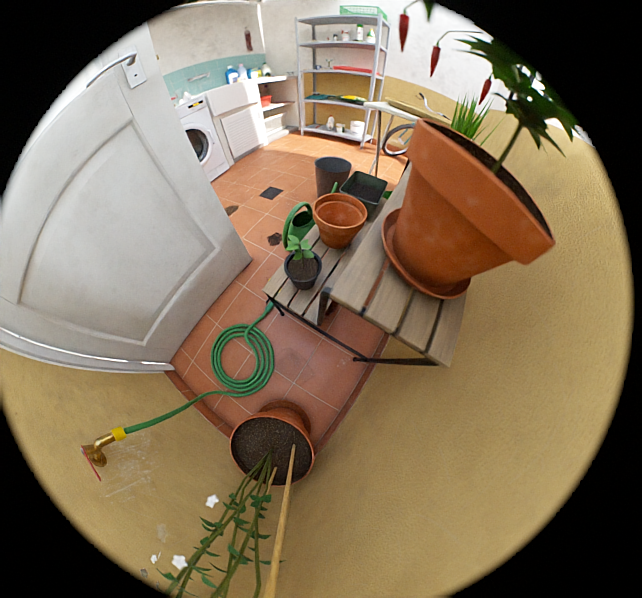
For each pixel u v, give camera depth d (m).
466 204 0.075
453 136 0.099
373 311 0.201
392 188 1.127
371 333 0.764
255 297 0.835
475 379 0.169
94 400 0.178
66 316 0.156
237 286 0.858
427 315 0.197
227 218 0.585
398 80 0.566
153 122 0.140
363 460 0.286
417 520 0.068
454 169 0.067
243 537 0.131
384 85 0.697
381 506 0.135
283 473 0.388
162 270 0.465
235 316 0.805
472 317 0.245
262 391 0.689
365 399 0.525
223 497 0.246
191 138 0.943
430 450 0.161
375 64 0.411
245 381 0.688
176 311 0.621
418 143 0.085
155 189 0.286
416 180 0.118
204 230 0.534
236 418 0.644
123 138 0.108
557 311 0.056
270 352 0.733
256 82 0.689
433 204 0.110
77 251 0.151
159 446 0.270
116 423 0.201
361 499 0.181
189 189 0.377
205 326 0.790
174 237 0.440
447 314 0.196
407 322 0.195
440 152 0.068
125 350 0.428
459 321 0.192
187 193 0.380
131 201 0.243
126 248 0.302
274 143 1.482
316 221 0.437
